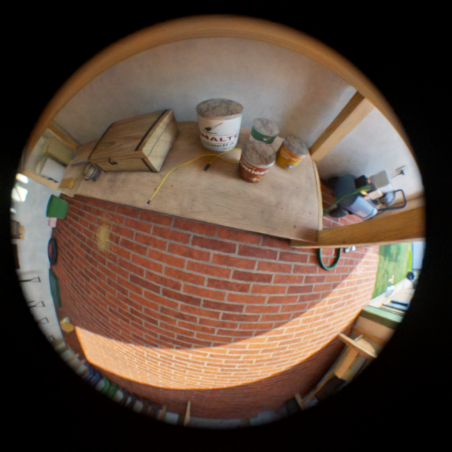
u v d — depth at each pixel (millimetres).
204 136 408
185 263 634
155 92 333
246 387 392
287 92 264
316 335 506
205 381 423
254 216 429
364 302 515
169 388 361
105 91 214
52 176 416
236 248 651
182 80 285
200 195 441
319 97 210
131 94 305
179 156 473
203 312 582
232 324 566
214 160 468
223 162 467
